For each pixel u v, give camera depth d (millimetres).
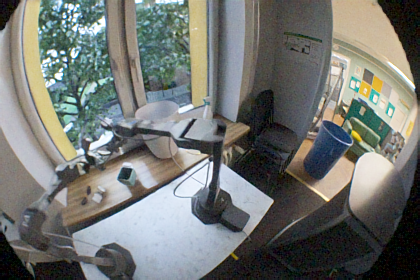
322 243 261
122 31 453
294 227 656
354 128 1450
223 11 682
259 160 1135
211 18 697
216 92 1099
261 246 802
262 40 824
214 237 412
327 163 1106
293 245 456
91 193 519
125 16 398
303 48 761
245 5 542
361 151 1170
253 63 890
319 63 700
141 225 443
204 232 434
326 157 1105
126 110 683
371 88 1401
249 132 1185
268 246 690
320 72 724
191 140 275
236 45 776
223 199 492
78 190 509
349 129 1428
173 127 336
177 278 252
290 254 476
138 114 687
